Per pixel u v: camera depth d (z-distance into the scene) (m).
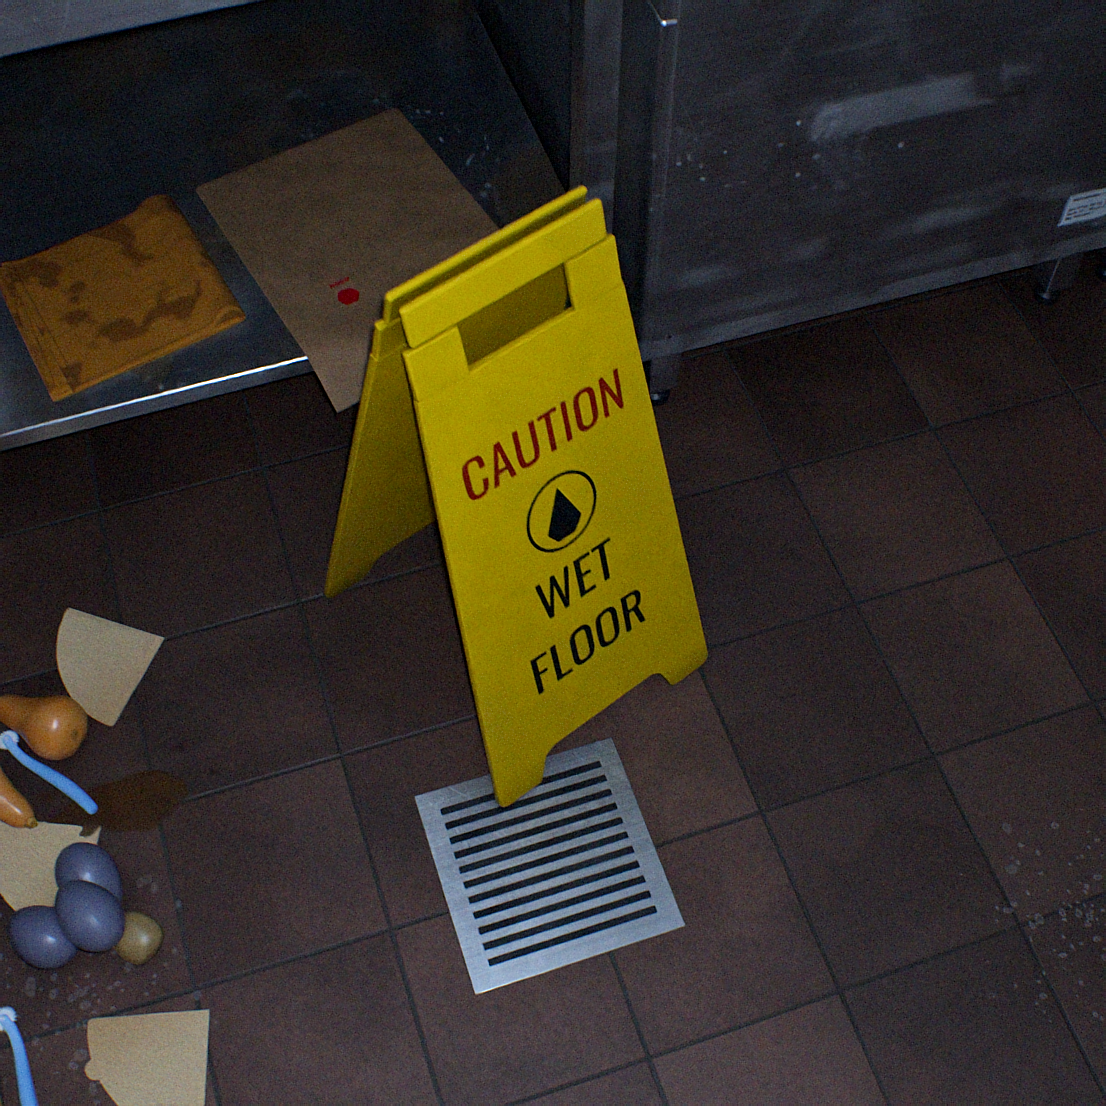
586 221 1.183
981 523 1.718
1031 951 1.430
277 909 1.452
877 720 1.573
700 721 1.572
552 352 1.232
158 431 1.789
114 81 1.816
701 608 1.651
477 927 1.442
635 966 1.422
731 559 1.688
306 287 1.614
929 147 1.536
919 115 1.492
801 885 1.469
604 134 1.436
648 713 1.577
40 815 1.506
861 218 1.594
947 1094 1.352
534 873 1.474
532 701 1.449
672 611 1.521
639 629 1.501
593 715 1.525
